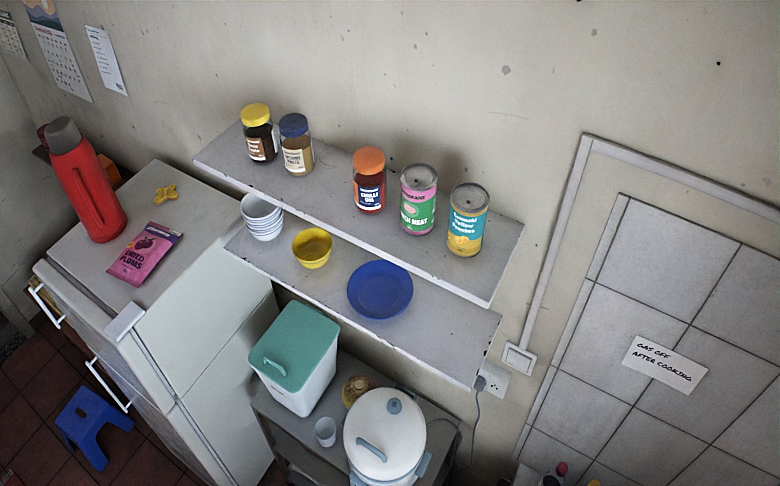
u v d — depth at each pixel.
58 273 1.288
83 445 2.044
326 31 0.929
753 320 0.769
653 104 0.673
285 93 1.104
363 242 0.920
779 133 0.590
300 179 1.043
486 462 1.686
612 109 0.714
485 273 0.864
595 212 0.840
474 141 0.894
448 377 1.049
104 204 1.295
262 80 1.121
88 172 1.216
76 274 1.278
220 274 1.418
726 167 0.662
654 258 0.817
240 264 1.491
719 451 0.998
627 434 1.146
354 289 1.189
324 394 1.636
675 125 0.672
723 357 0.850
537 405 1.285
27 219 2.442
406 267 0.891
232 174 1.059
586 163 0.793
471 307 1.164
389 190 1.015
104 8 1.308
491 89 0.810
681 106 0.651
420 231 0.919
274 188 1.025
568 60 0.708
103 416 2.132
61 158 1.156
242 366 1.688
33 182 2.412
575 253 0.919
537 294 1.028
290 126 0.979
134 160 1.820
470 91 0.835
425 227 0.916
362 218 0.961
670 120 0.672
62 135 1.134
